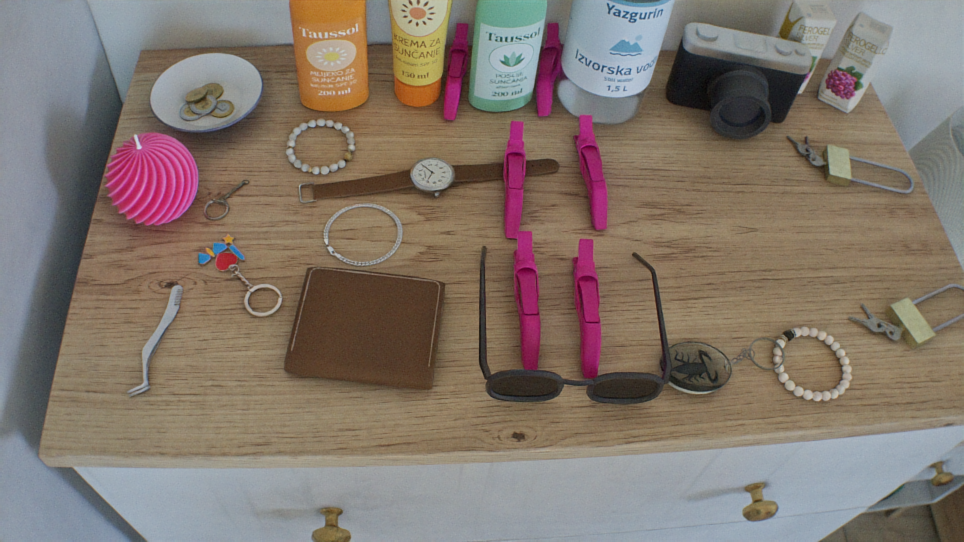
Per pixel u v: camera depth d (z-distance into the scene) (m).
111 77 0.815
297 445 0.562
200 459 0.550
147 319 0.610
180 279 0.634
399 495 0.655
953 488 1.260
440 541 0.782
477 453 0.571
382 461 0.570
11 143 0.585
